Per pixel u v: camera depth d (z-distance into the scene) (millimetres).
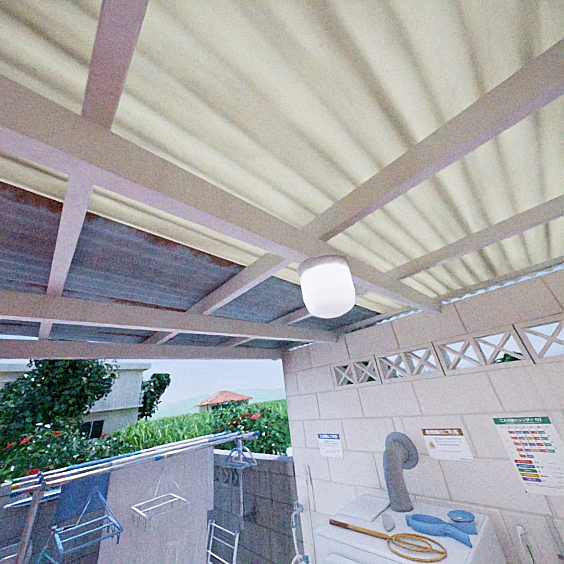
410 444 1464
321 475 1841
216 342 2173
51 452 3338
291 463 2044
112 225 759
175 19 371
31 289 1071
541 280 1225
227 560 2343
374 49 437
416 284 1421
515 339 1246
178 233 823
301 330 1752
